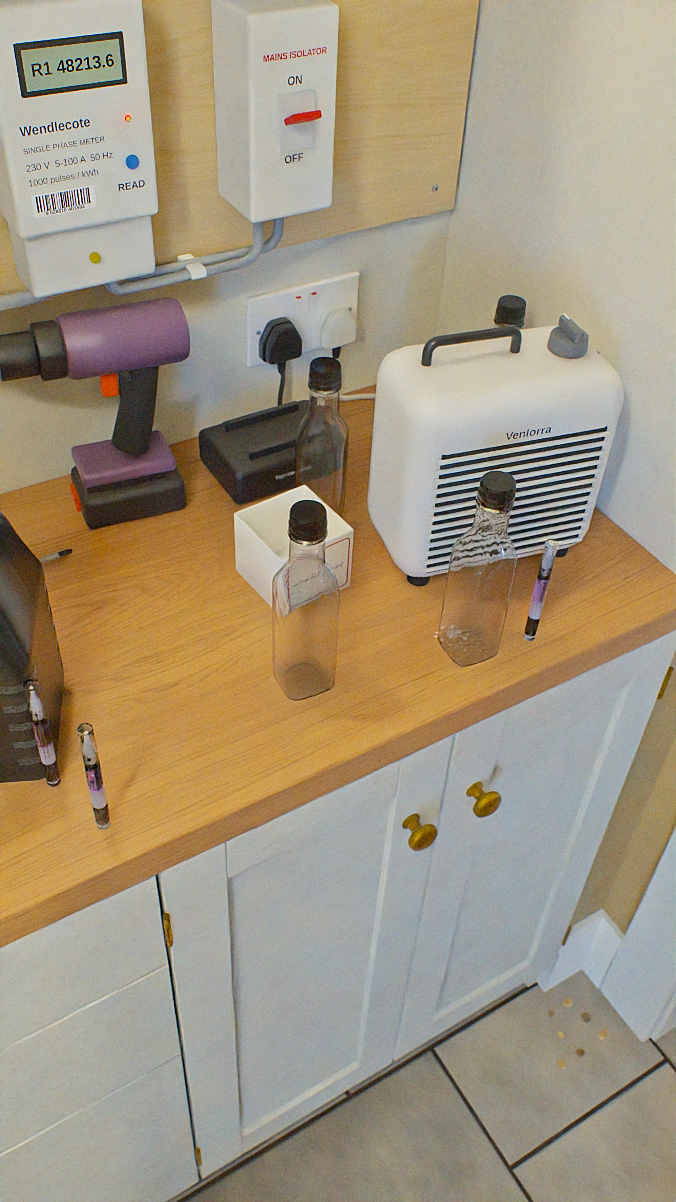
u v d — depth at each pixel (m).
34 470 1.154
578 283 1.090
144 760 0.899
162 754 0.905
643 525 1.127
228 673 0.975
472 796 1.090
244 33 0.890
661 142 0.939
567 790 1.251
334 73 0.947
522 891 1.385
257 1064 1.271
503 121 1.107
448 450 0.941
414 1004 1.410
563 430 0.972
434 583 1.078
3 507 1.131
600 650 1.037
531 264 1.143
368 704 0.957
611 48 0.952
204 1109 1.247
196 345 1.164
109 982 0.941
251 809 0.879
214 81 0.967
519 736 1.071
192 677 0.970
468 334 0.953
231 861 0.922
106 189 0.918
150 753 0.905
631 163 0.976
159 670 0.974
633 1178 1.517
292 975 1.164
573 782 1.245
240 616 1.030
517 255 1.158
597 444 0.996
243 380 1.229
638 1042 1.660
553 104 1.037
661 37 0.902
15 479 1.148
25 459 1.139
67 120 0.864
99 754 0.902
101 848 0.835
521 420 0.948
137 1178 1.270
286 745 0.918
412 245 1.237
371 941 1.222
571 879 1.431
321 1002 1.257
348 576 1.057
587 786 1.274
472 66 1.120
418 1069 1.613
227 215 1.064
